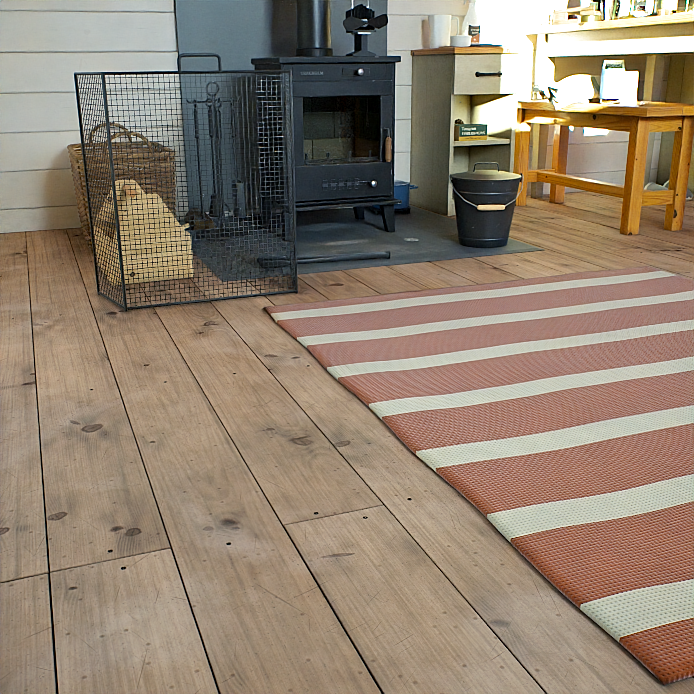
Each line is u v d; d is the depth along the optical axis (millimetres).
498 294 2198
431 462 1261
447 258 2639
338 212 3498
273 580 989
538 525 1083
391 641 880
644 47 3065
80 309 2133
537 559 1009
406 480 1226
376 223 3237
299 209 2844
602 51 3286
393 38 3483
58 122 3125
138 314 2083
